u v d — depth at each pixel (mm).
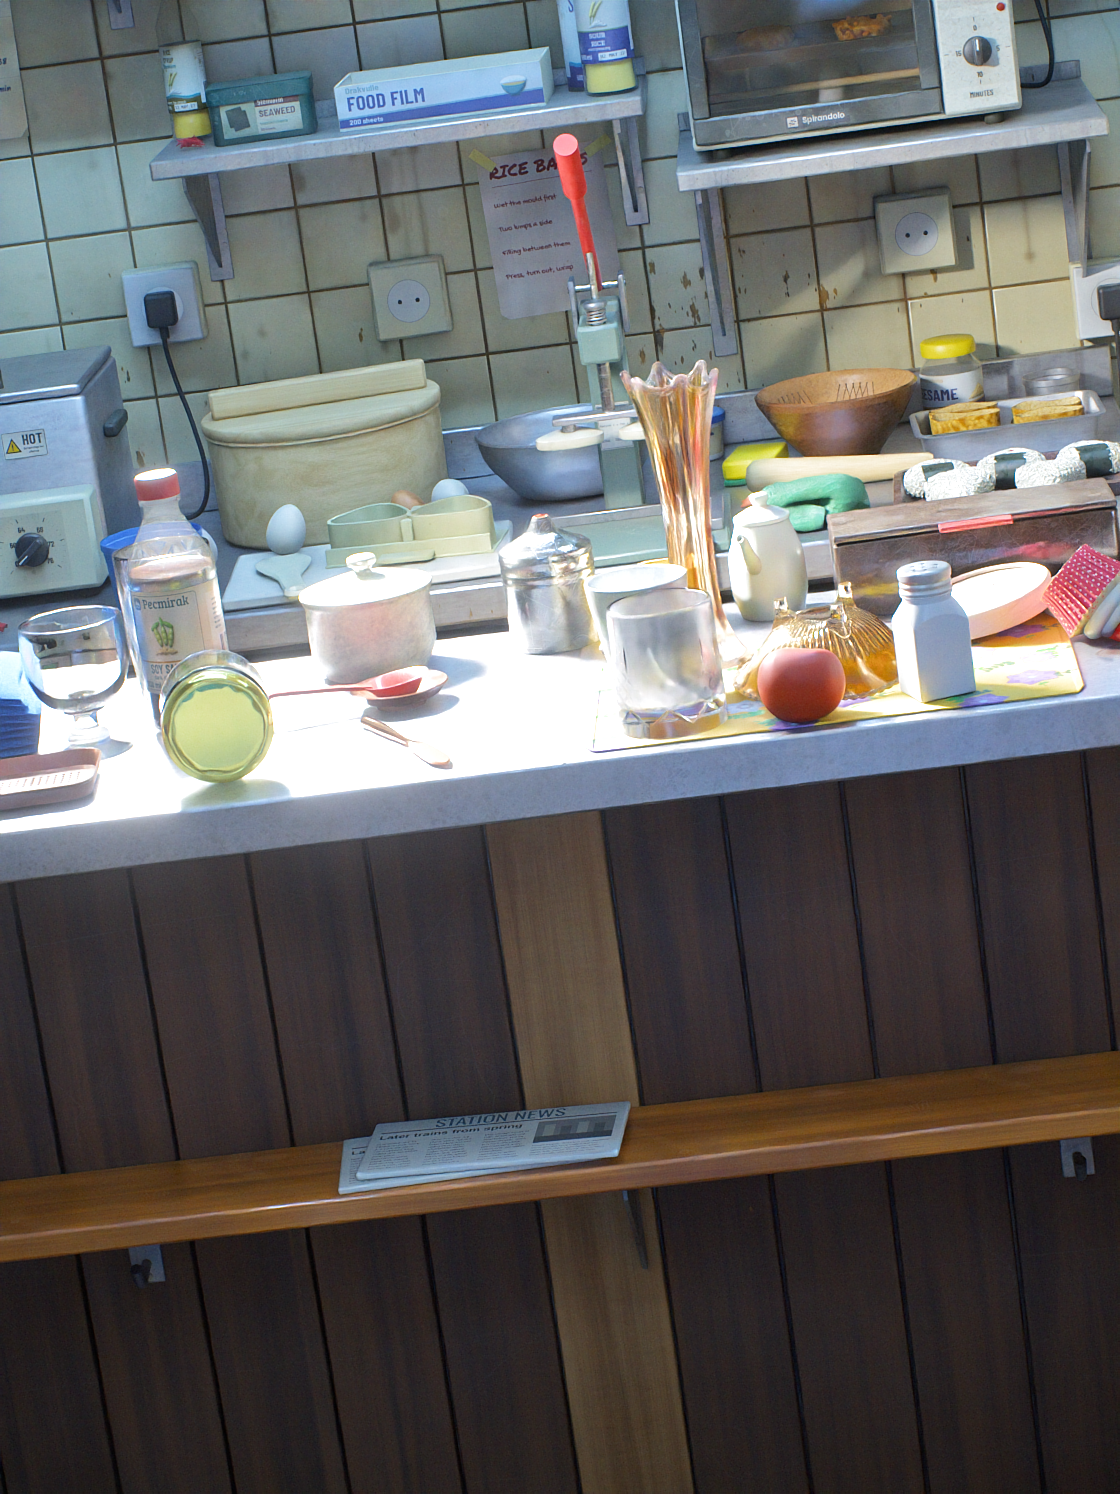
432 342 4890
